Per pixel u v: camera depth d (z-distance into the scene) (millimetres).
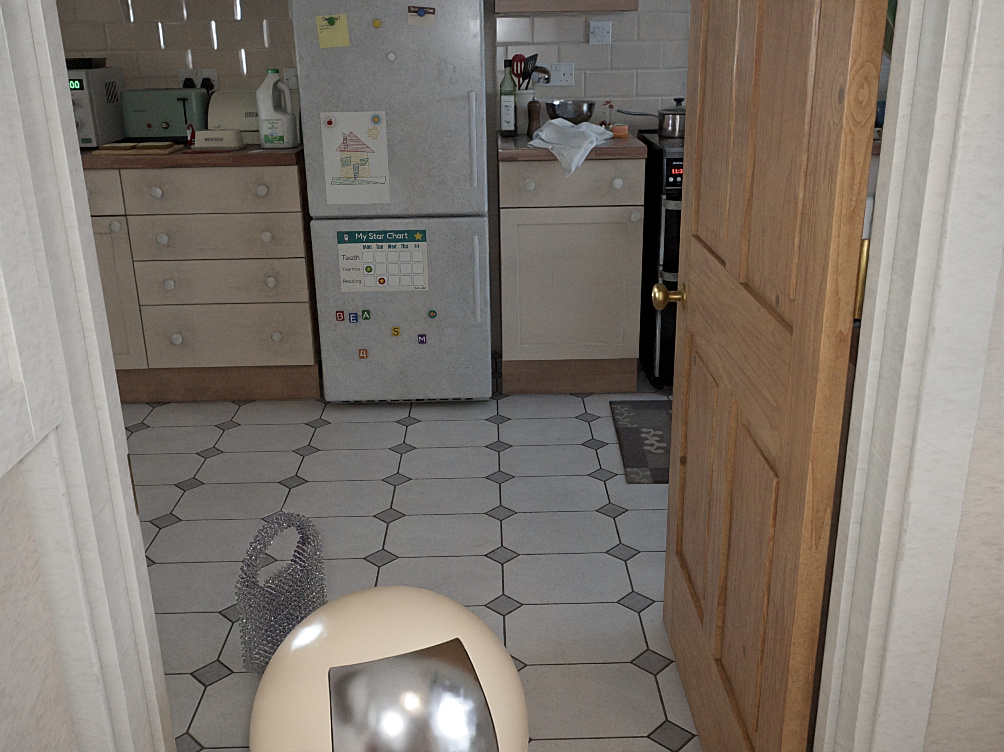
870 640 1092
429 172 3182
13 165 745
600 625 2203
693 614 1859
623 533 2601
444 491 2855
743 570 1492
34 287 774
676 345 1970
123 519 1082
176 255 3346
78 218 973
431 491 2856
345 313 3338
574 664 2073
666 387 3645
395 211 3223
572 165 3188
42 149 925
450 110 3116
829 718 1192
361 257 3272
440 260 3282
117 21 3623
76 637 1054
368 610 1129
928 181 918
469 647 1118
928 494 1015
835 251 1067
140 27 3630
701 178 1728
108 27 3628
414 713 1041
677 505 1997
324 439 3233
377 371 3412
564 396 3574
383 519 2698
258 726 1101
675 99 3577
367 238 3251
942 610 1064
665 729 1874
